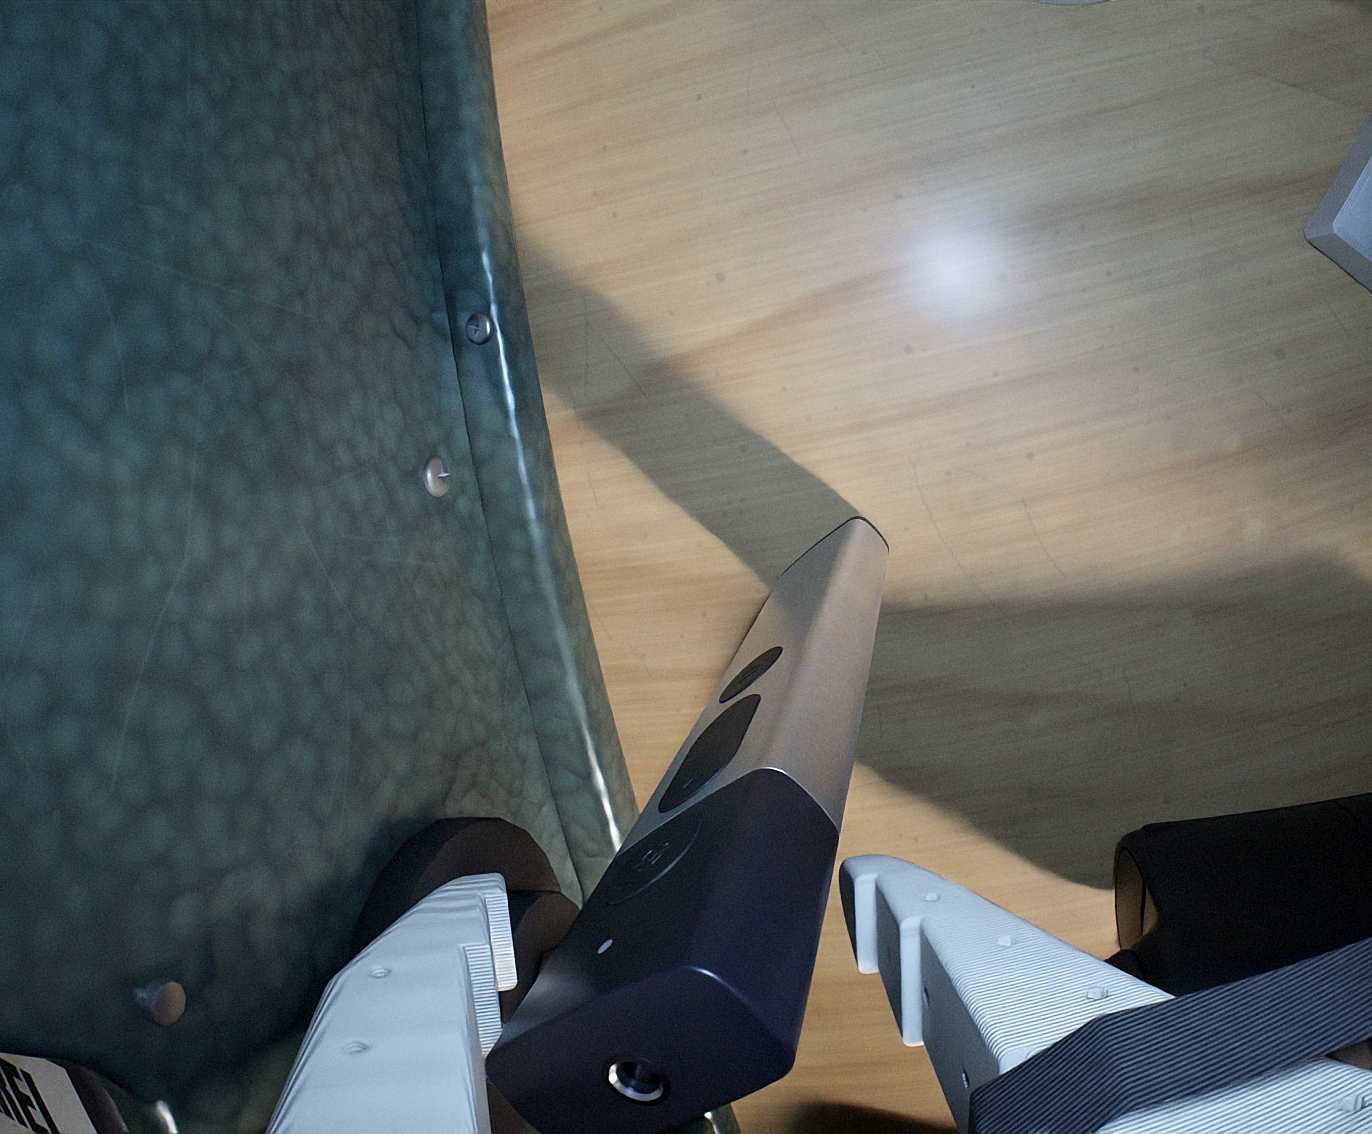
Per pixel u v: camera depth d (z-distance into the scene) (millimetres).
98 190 91
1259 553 161
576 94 204
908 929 55
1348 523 159
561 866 146
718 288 191
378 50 169
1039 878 156
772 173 193
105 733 68
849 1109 151
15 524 67
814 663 97
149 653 79
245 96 124
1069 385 175
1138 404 172
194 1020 60
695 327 190
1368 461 160
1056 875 156
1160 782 156
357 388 137
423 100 187
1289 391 166
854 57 194
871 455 179
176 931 65
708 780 75
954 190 185
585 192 200
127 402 88
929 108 189
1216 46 180
